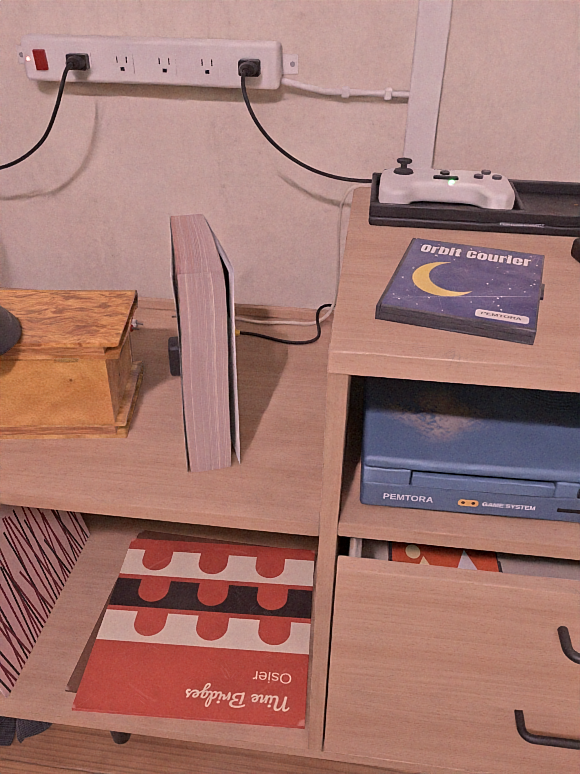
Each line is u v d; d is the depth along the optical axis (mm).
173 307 1061
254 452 779
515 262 693
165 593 1104
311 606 1086
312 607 1099
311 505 709
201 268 649
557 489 666
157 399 864
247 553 1176
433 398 755
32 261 1119
